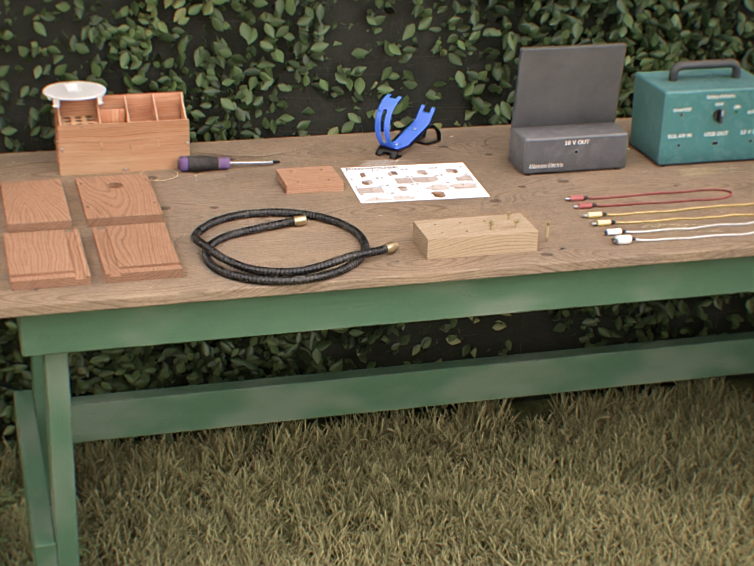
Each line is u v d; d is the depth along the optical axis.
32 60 3.179
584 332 3.780
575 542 3.211
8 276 2.587
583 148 3.121
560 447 3.538
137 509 3.254
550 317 3.738
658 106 3.158
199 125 3.325
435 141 3.295
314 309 2.664
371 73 3.381
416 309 2.716
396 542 3.136
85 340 2.576
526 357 3.489
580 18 3.416
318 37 3.305
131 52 3.226
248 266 2.615
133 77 3.247
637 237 2.825
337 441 3.601
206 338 2.632
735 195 3.044
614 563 3.124
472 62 3.432
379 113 3.156
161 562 3.089
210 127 3.327
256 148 3.226
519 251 2.742
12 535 3.156
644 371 3.568
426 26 3.355
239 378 3.487
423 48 3.390
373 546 3.156
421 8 3.323
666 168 3.181
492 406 3.656
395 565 3.111
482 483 3.411
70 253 2.656
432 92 3.430
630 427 3.629
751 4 3.472
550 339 3.762
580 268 2.723
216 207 2.907
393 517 3.240
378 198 2.973
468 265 2.684
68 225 2.787
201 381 3.476
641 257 2.747
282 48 3.307
